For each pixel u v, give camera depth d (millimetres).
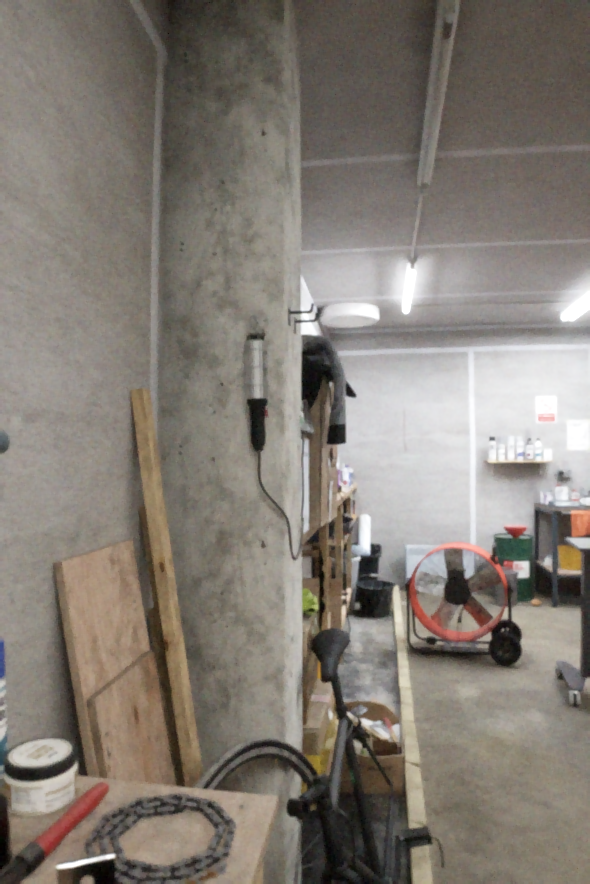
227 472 1560
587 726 2872
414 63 1998
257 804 746
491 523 5999
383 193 3036
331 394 2381
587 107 2229
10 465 936
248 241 1568
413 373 6162
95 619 1132
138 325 1443
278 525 1535
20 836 667
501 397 6016
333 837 1277
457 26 1809
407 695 3152
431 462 6109
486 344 6053
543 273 4335
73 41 1113
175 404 1587
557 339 5944
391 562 6146
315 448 2167
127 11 1355
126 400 1374
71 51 1107
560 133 2425
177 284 1596
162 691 1477
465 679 3558
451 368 6102
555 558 5252
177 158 1606
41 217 1020
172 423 1587
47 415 1043
